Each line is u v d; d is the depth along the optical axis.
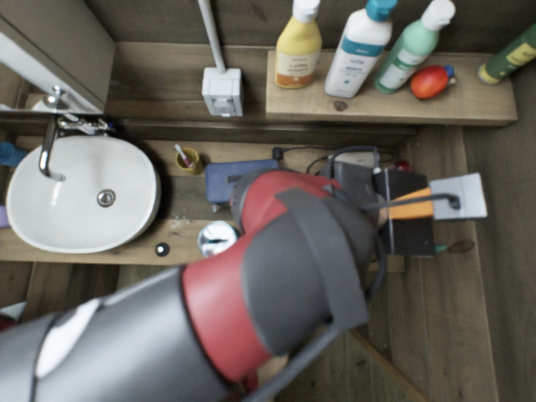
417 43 0.346
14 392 0.110
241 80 0.546
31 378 0.113
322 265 0.138
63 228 0.776
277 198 0.184
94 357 0.117
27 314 0.935
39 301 0.984
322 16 0.400
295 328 0.136
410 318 0.775
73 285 1.158
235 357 0.128
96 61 0.417
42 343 0.124
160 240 0.809
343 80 0.404
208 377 0.122
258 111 0.702
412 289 0.769
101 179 0.823
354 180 0.305
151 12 0.402
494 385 0.490
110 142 0.744
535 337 0.419
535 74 0.431
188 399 0.121
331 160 0.314
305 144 0.872
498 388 0.481
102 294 1.369
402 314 0.821
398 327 0.842
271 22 0.414
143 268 1.538
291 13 0.396
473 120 0.455
